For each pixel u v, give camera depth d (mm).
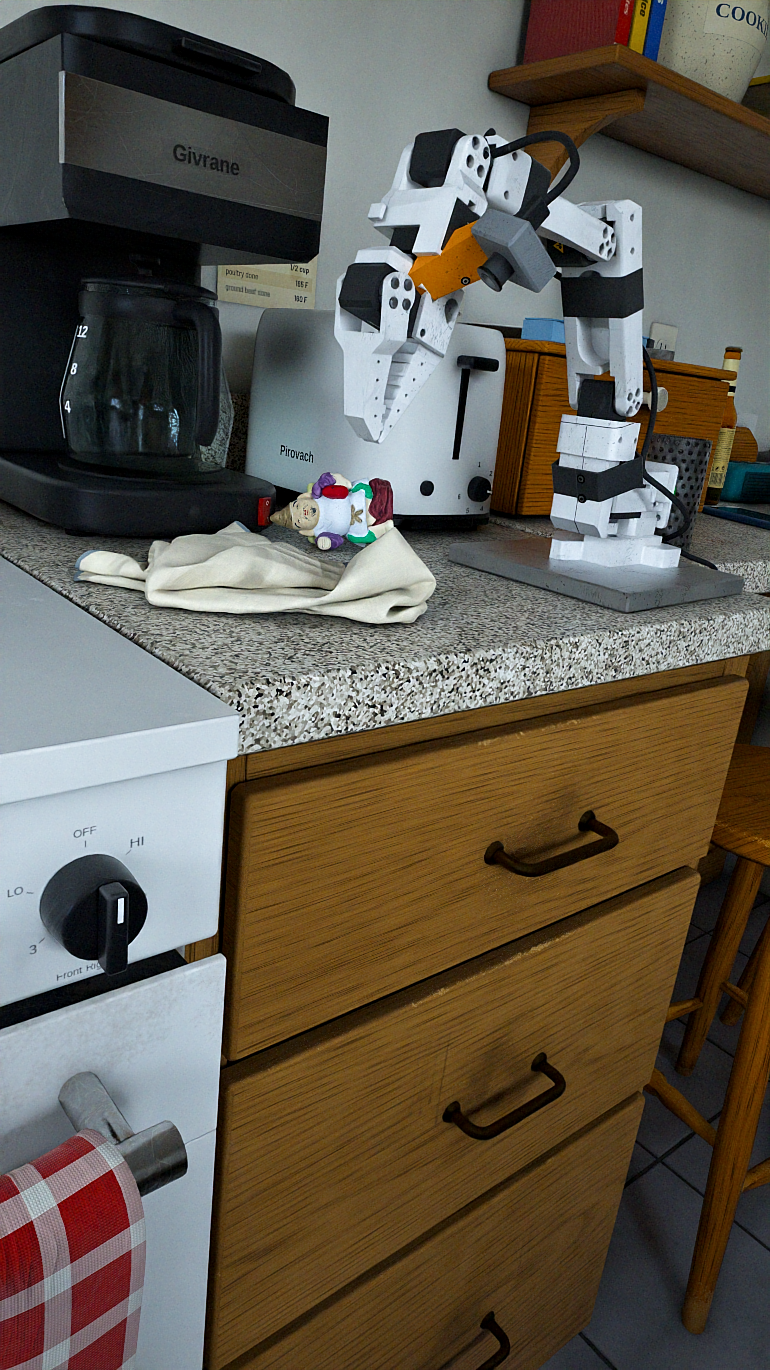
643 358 721
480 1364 851
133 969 415
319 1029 571
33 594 529
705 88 1101
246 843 469
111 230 646
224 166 647
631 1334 1104
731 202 1510
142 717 373
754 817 1056
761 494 1524
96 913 356
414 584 567
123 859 382
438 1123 669
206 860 410
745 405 1724
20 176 642
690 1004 1435
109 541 690
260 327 937
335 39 1002
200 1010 421
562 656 568
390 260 502
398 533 554
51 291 766
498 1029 680
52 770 341
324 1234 623
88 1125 366
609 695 669
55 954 376
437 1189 699
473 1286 790
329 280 1091
